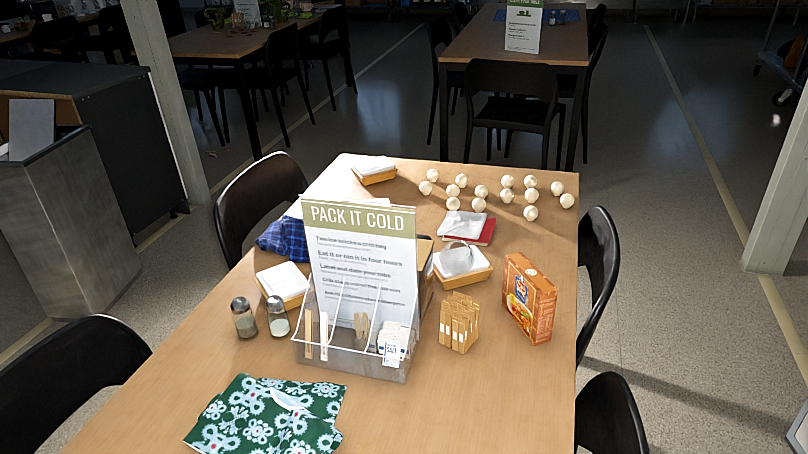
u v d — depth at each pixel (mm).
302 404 885
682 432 1644
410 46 6292
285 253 1280
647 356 1919
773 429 1638
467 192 1527
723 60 5173
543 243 1284
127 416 894
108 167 2427
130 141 2525
